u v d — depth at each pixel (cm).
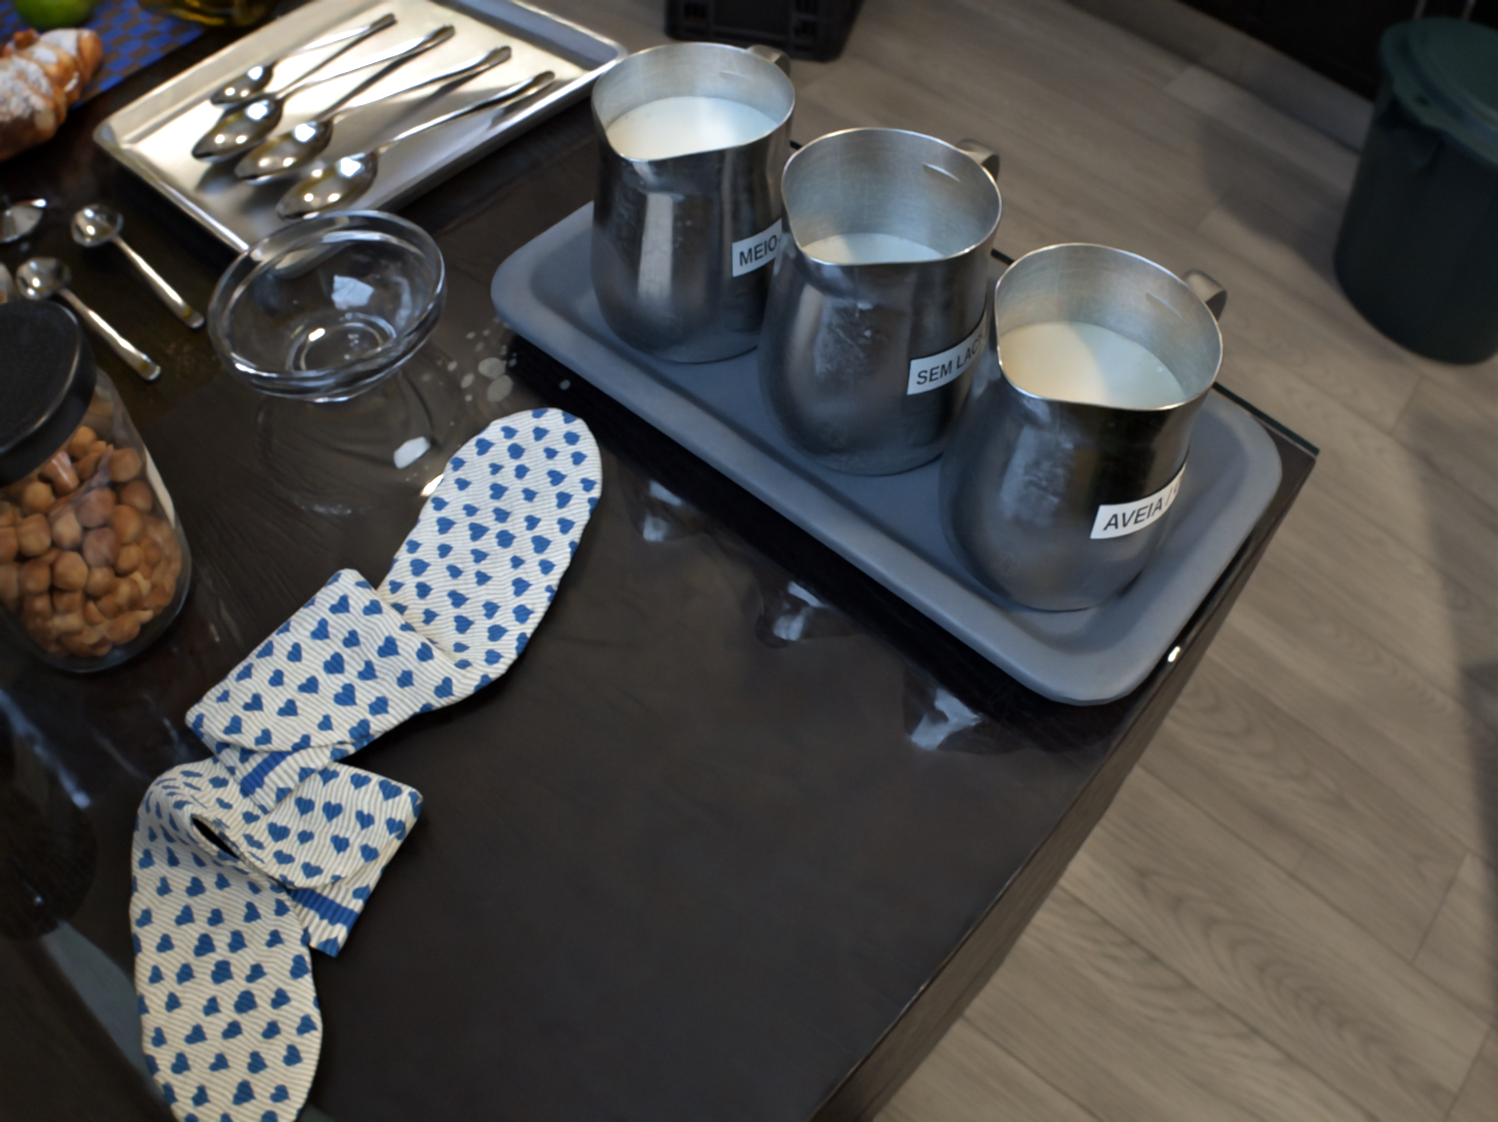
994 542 44.1
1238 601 157.2
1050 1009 126.9
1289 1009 126.4
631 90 48.6
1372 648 153.7
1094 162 209.4
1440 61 154.8
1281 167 213.6
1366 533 164.6
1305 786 142.2
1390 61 160.3
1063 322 44.7
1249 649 153.1
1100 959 130.1
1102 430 38.3
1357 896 134.0
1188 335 41.5
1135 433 38.3
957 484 44.7
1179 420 38.4
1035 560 43.6
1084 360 43.6
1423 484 170.4
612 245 49.0
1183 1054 123.8
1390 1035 124.1
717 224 46.8
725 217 46.7
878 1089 65.4
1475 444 175.9
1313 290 193.6
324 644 42.8
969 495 44.1
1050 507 41.6
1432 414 178.9
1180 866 136.4
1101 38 235.6
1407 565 161.7
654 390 49.6
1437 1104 119.1
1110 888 134.8
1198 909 133.4
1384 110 162.0
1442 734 146.5
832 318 43.5
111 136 61.8
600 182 47.8
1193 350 41.4
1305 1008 126.4
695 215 46.3
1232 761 144.0
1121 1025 125.8
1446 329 178.5
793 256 43.0
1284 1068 122.5
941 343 44.3
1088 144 212.6
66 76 63.0
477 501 48.6
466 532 47.8
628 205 46.8
